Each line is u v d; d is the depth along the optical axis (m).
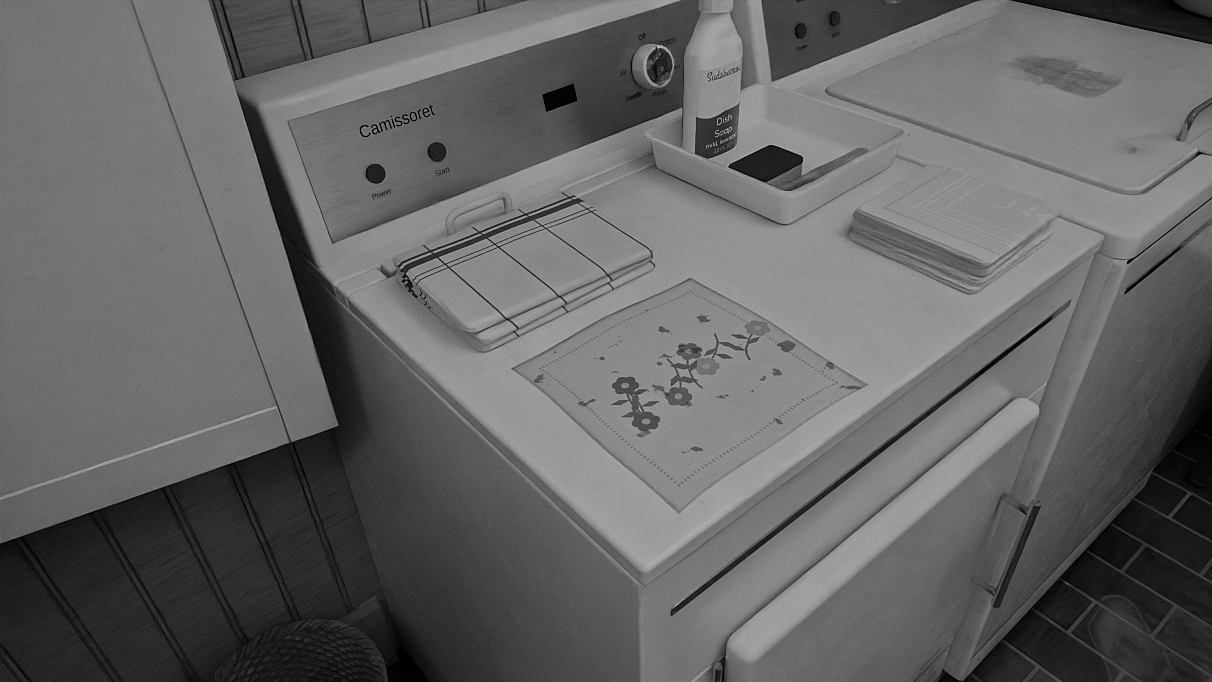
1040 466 1.159
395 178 0.982
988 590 1.133
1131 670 1.517
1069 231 0.955
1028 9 1.557
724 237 0.974
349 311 0.928
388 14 1.031
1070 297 0.981
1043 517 1.290
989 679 1.514
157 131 0.726
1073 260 0.916
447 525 0.979
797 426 0.726
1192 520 1.772
